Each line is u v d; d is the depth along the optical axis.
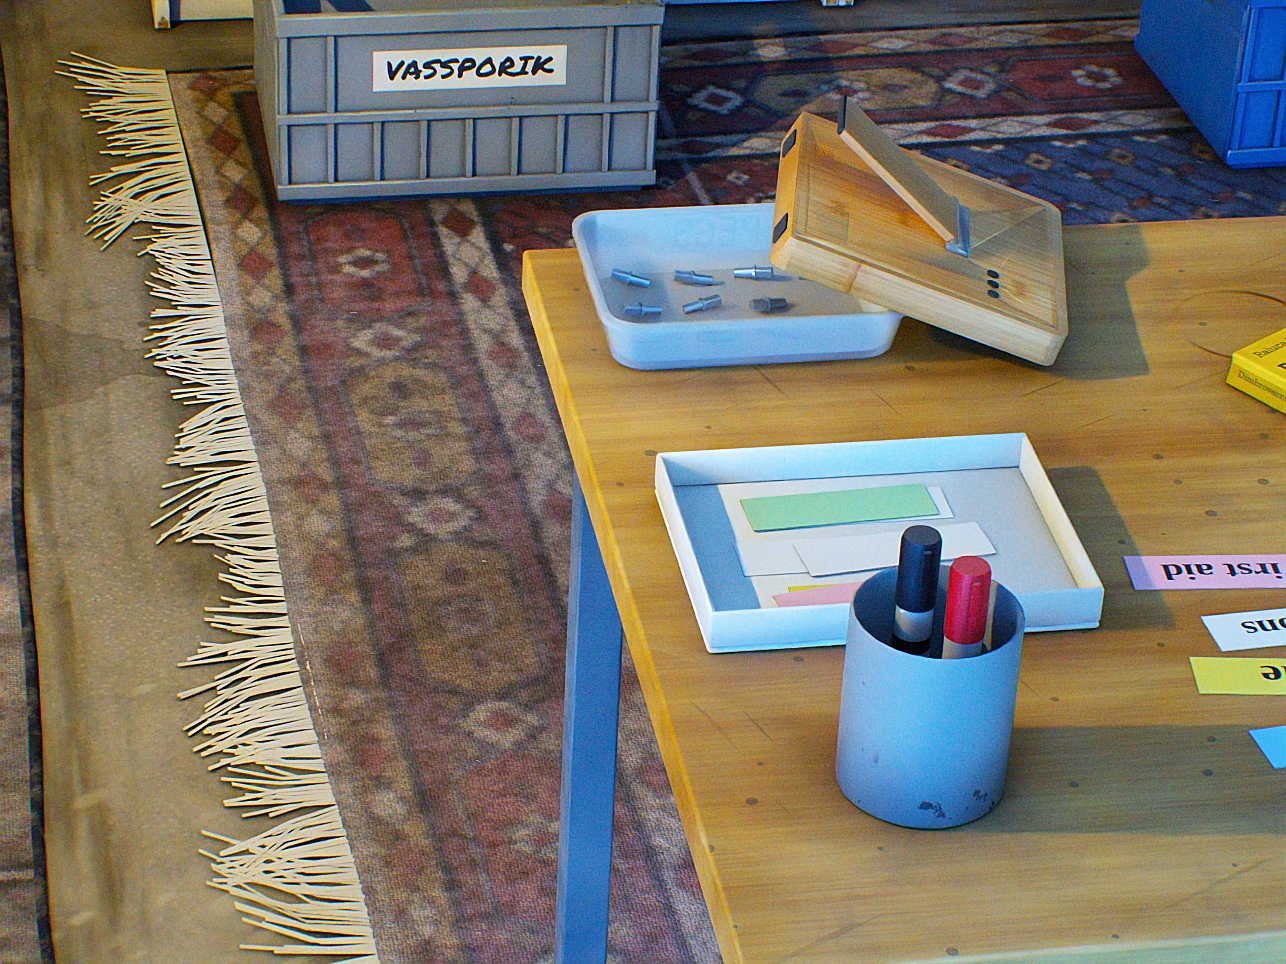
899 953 1.563
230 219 3.687
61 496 3.236
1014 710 1.721
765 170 3.836
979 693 1.600
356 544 3.185
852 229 1.988
